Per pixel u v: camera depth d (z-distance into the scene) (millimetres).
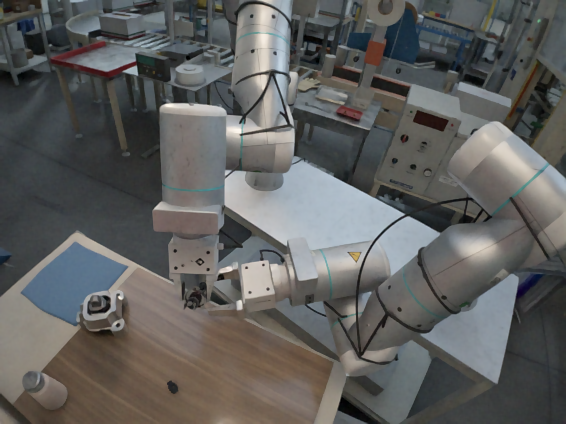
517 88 2315
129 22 2770
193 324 716
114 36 2892
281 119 539
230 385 628
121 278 783
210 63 2339
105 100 3397
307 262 532
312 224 1070
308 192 1197
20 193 2181
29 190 2216
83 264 796
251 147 522
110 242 1964
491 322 853
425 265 438
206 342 689
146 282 782
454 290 408
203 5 7749
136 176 2474
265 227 1033
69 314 690
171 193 452
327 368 677
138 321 704
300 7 2493
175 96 2371
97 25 3273
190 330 705
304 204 1142
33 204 2117
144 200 2283
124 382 602
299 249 554
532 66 2115
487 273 379
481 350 785
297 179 1251
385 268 554
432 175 1738
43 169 2411
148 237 2033
